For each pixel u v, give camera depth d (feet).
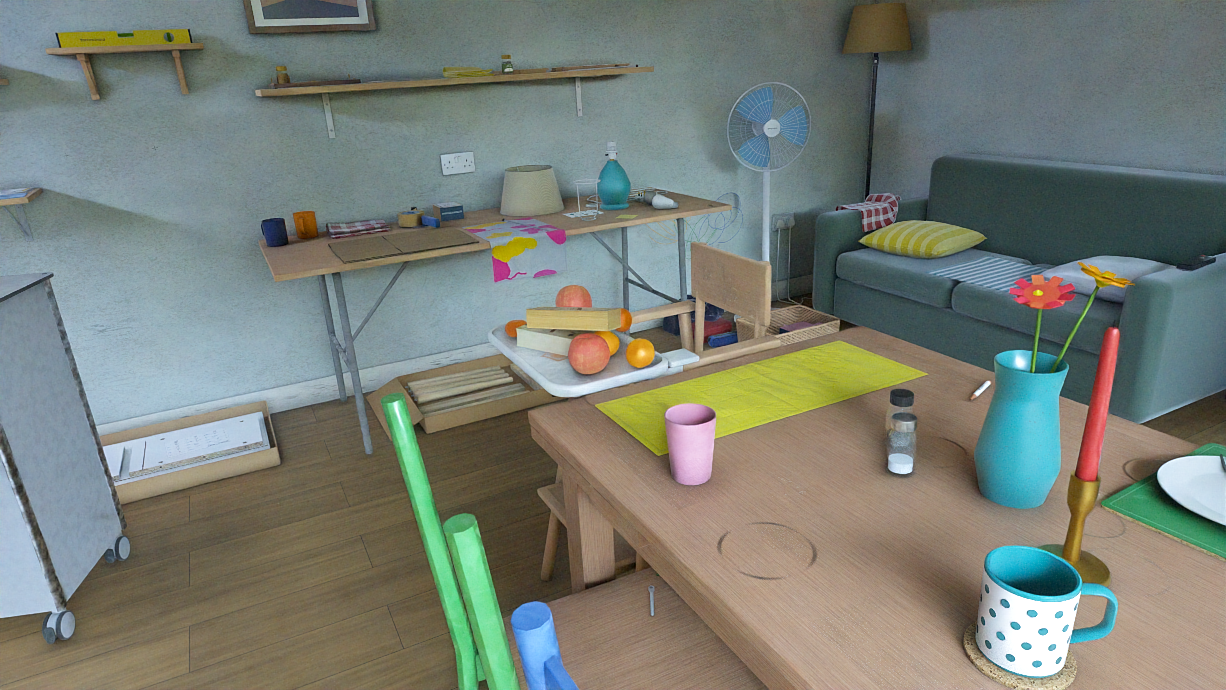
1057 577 2.457
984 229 11.608
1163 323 7.890
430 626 6.434
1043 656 2.348
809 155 13.826
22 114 8.565
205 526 8.078
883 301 11.259
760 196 13.586
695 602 3.489
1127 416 8.338
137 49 8.480
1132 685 2.371
